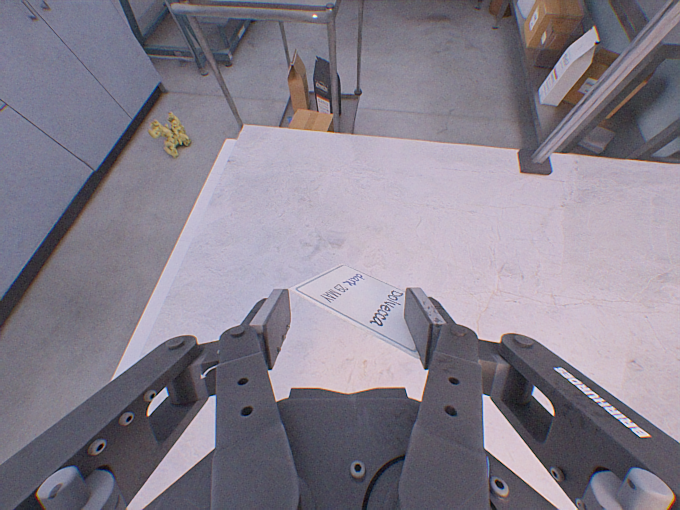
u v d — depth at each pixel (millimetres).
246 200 512
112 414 56
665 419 345
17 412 1099
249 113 1850
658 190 497
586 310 407
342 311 121
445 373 60
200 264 457
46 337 1227
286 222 488
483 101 1840
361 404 59
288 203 507
